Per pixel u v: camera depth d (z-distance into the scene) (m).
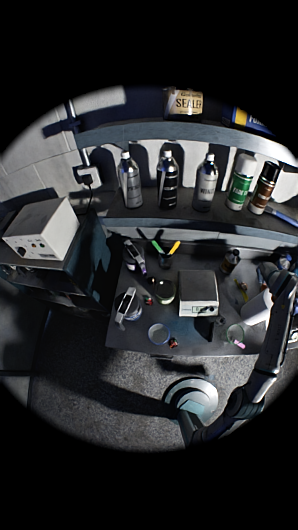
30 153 0.443
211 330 0.663
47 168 0.523
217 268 0.867
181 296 0.741
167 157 0.368
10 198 0.660
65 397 1.202
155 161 0.496
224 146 0.392
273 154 0.217
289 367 1.103
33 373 1.260
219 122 0.309
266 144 0.205
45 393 1.206
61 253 0.551
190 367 1.333
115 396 1.227
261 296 0.546
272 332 0.280
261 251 0.790
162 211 0.501
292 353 1.179
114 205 0.541
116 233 0.884
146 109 0.327
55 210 0.489
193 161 0.471
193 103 0.212
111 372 1.362
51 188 0.622
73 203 0.708
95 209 0.737
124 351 1.472
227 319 0.714
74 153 0.472
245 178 0.368
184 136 0.246
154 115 0.343
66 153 0.469
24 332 1.270
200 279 0.776
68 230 0.580
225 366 1.286
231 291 0.787
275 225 0.443
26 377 1.159
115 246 0.996
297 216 0.458
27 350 1.271
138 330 0.732
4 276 0.885
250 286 0.788
